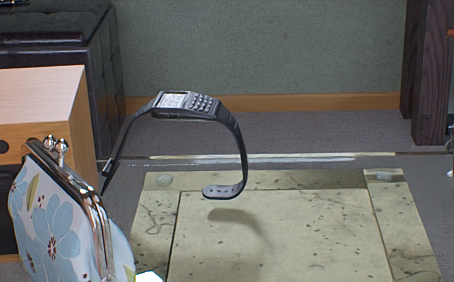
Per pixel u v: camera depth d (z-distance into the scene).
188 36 2.529
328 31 2.508
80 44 2.059
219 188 0.561
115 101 2.414
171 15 2.500
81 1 2.320
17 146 0.451
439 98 2.267
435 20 2.163
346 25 2.497
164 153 2.353
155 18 2.506
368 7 2.468
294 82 2.590
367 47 2.527
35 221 0.406
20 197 0.425
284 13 2.486
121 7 2.493
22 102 0.474
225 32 2.520
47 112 0.458
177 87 2.611
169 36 2.531
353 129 2.468
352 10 2.474
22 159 0.434
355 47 2.529
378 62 2.549
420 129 2.311
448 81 2.243
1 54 2.059
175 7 2.487
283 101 2.606
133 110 2.637
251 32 2.517
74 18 2.153
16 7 2.277
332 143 2.378
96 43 2.129
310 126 2.500
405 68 2.477
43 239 0.397
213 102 0.535
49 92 0.488
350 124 2.504
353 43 2.523
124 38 2.539
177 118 0.516
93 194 0.367
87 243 0.374
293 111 2.619
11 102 0.475
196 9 2.488
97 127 2.149
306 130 2.473
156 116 0.518
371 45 2.524
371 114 2.573
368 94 2.588
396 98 2.589
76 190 0.370
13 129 0.446
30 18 2.160
